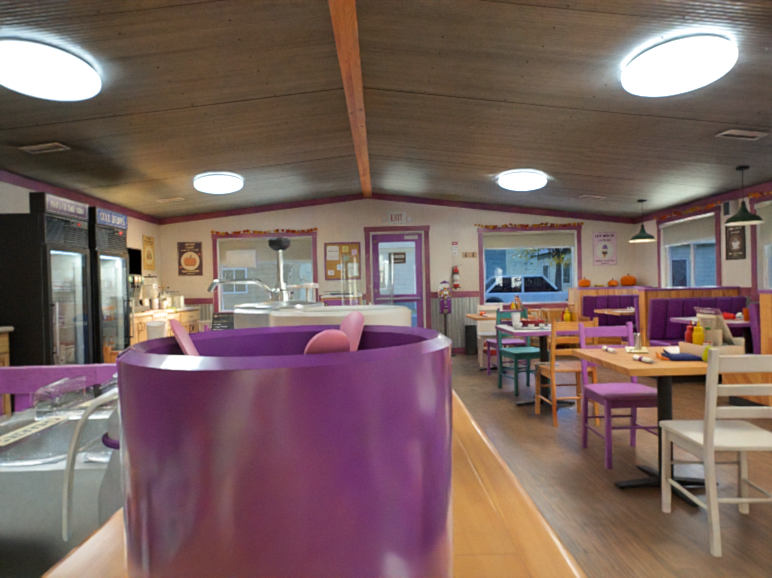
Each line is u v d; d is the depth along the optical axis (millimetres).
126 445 98
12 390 1576
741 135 4324
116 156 5039
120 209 7272
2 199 5024
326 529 87
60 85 3190
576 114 4221
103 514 340
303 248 8666
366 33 3181
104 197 6653
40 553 435
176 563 89
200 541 87
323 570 87
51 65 2951
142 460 92
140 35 2935
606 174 6034
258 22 2949
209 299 8617
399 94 4139
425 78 3786
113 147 4778
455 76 3697
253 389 85
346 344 92
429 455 100
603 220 8693
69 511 347
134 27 2842
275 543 85
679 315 6077
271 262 8660
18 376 1576
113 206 7082
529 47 3171
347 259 8644
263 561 85
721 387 2179
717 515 2187
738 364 2160
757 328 4390
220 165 5840
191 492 87
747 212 5202
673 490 2782
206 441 86
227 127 4628
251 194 7605
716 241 6601
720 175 5634
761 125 4090
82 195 6348
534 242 8716
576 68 3391
